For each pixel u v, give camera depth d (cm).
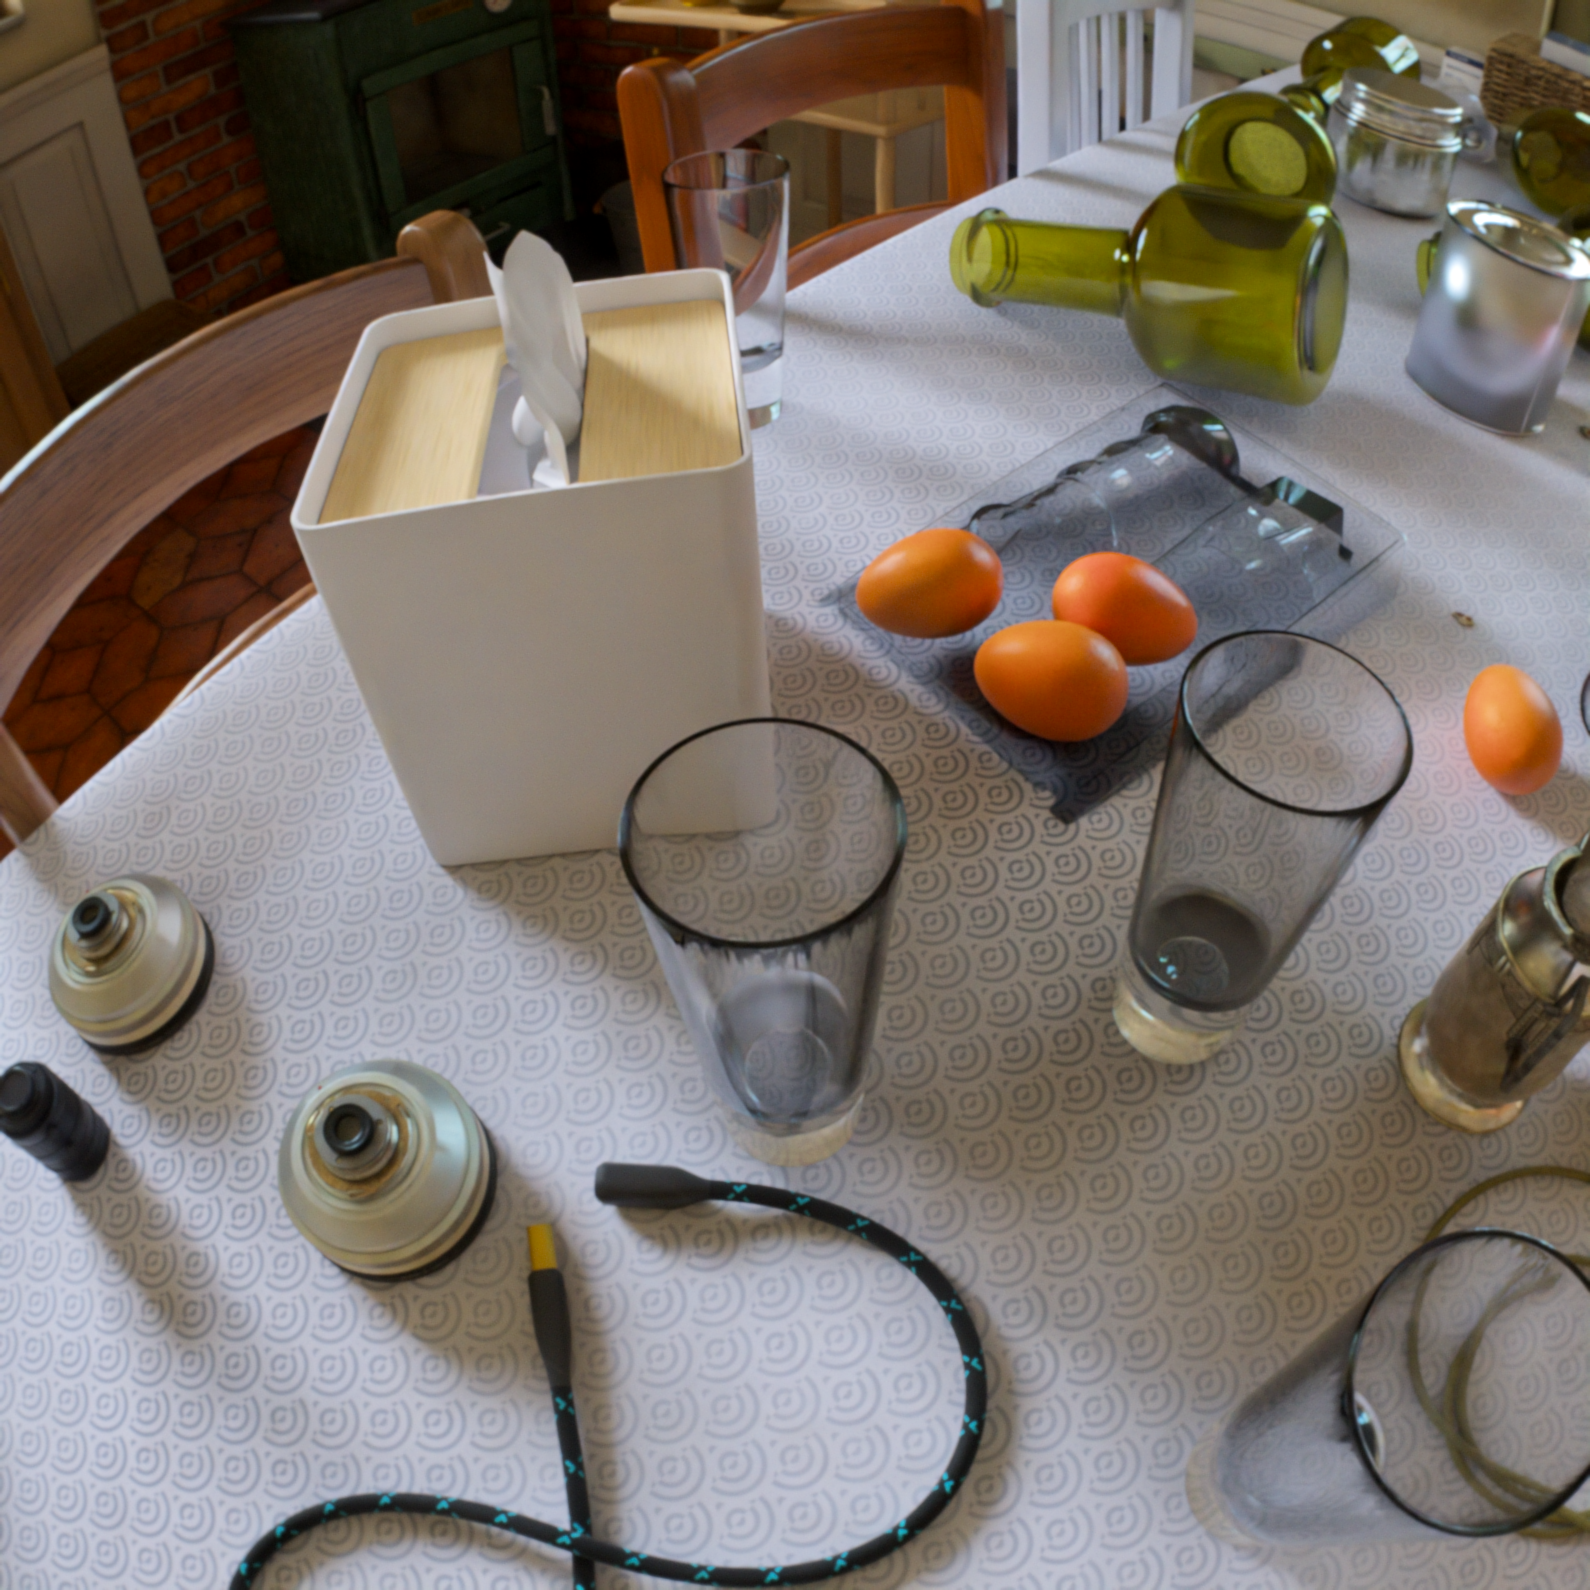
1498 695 40.8
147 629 164.4
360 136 172.7
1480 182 93.3
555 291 32.4
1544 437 60.6
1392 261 75.8
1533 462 58.6
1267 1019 36.7
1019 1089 35.3
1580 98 94.9
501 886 40.0
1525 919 28.8
